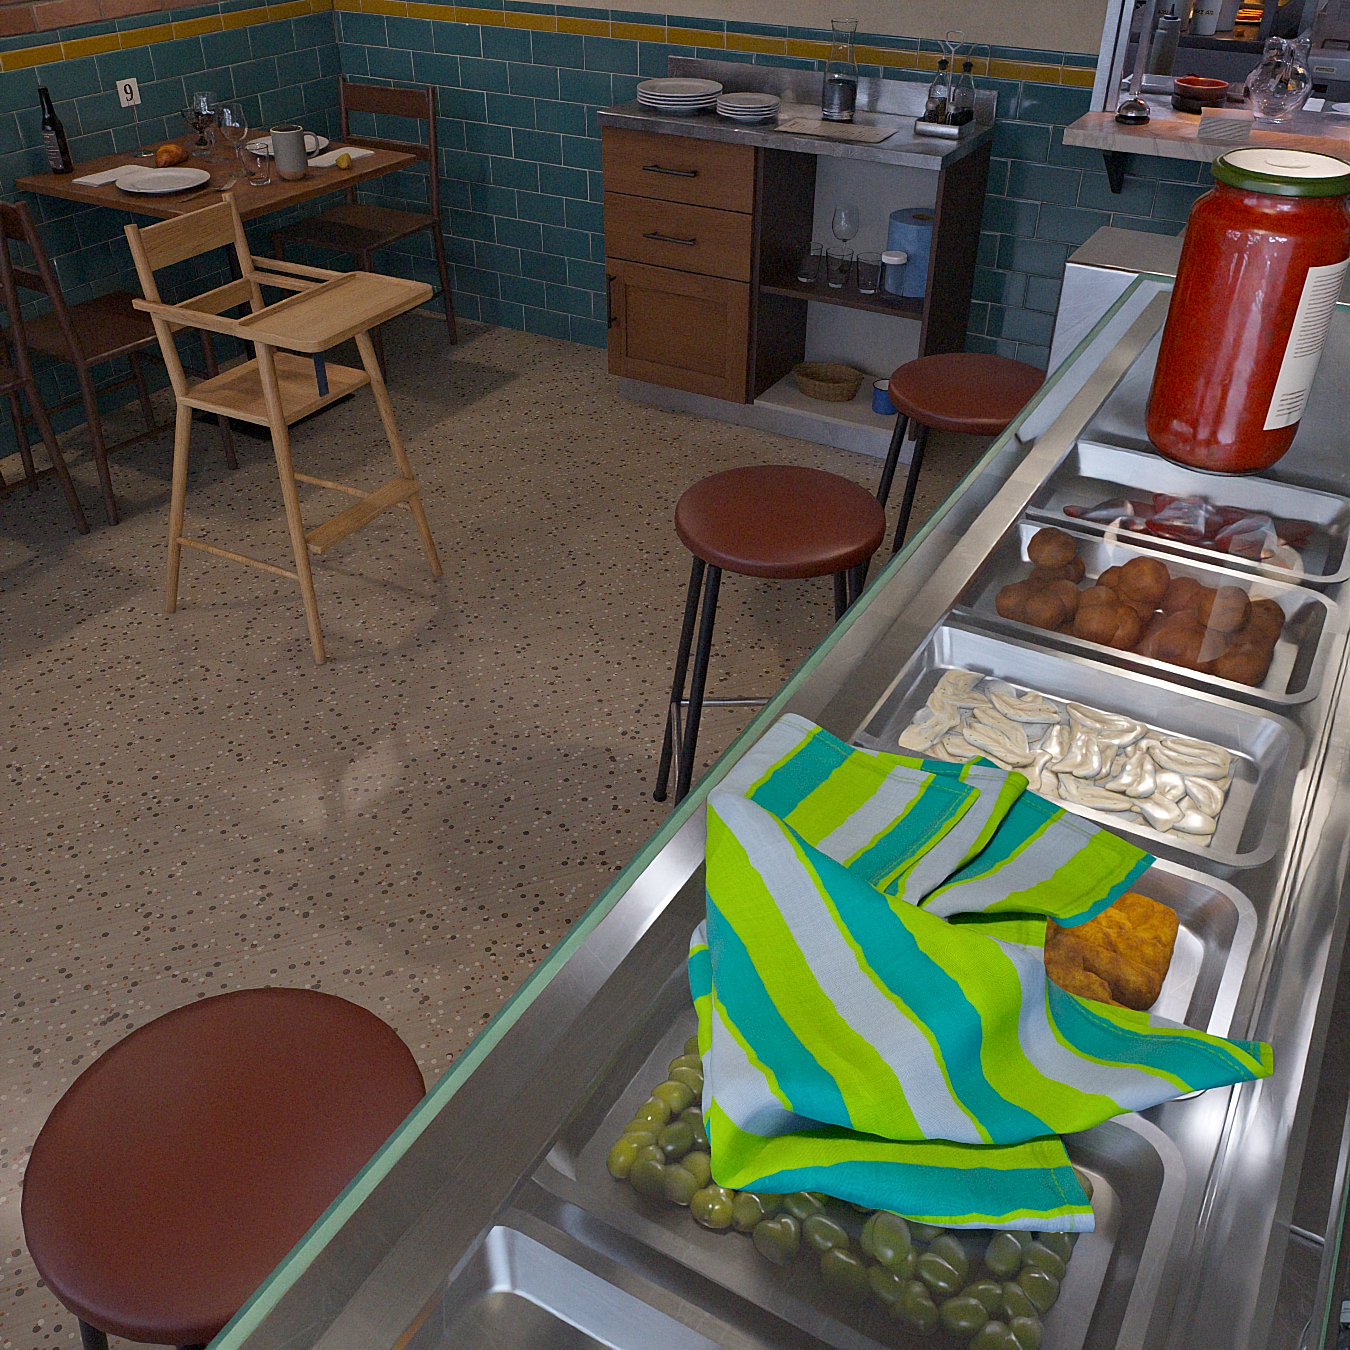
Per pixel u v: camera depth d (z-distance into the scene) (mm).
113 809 2536
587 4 3959
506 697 2850
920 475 3766
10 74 3514
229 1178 1026
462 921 2292
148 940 2251
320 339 2510
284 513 3556
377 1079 1105
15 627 3075
